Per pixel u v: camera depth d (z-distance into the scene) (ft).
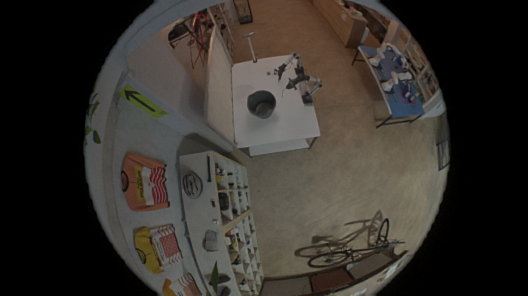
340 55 10.807
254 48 11.684
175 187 5.007
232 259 4.615
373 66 7.640
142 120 3.697
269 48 11.525
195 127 5.666
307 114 6.899
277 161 9.610
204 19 6.207
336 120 9.741
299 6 12.939
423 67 5.366
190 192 4.406
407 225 7.317
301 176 9.281
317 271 7.767
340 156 9.257
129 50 1.725
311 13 12.433
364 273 5.446
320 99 10.144
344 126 9.605
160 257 2.841
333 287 5.171
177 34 3.389
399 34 6.684
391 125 9.211
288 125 6.883
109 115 2.238
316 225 8.557
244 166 9.221
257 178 9.524
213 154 5.114
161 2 1.033
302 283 6.817
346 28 9.127
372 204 8.339
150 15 1.205
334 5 8.639
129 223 2.364
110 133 2.309
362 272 5.681
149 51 2.704
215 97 5.243
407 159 8.521
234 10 11.734
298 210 8.882
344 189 8.817
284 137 6.794
